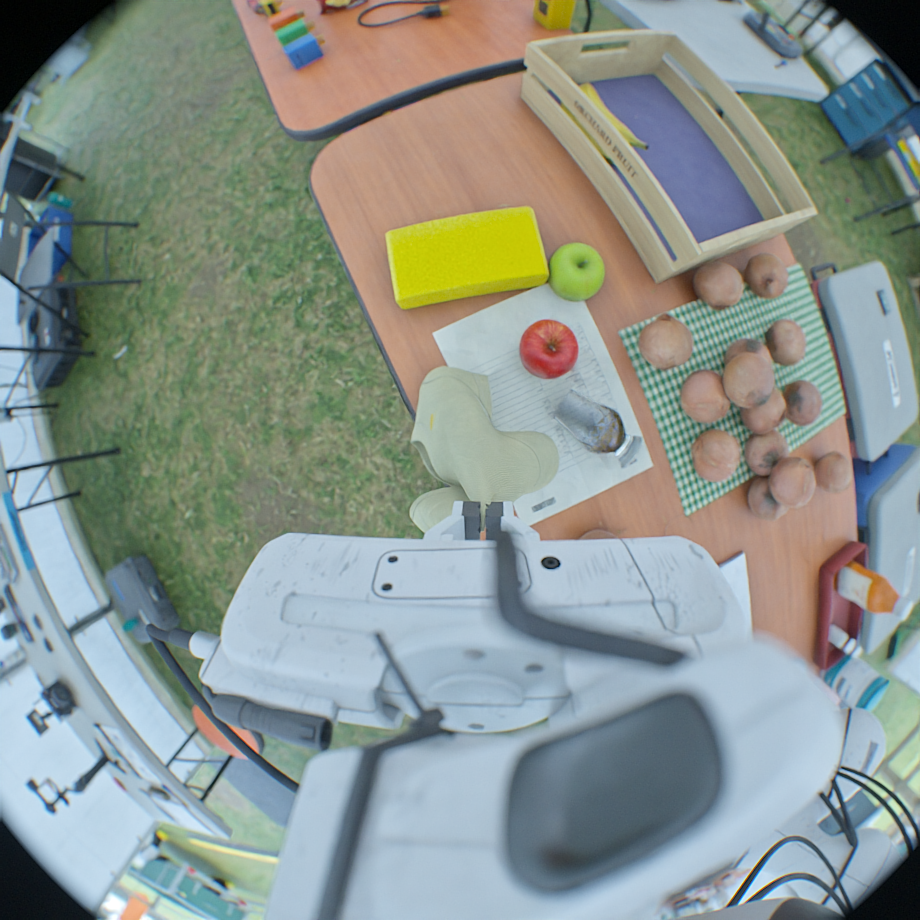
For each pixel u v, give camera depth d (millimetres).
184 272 1157
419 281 418
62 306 1060
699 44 345
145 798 773
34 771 441
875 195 922
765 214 404
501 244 408
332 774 54
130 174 1053
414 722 65
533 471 320
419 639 97
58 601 1061
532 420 491
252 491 1290
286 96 407
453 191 443
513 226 404
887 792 80
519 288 460
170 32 801
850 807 984
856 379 524
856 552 466
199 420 1254
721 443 421
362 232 456
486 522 188
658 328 405
